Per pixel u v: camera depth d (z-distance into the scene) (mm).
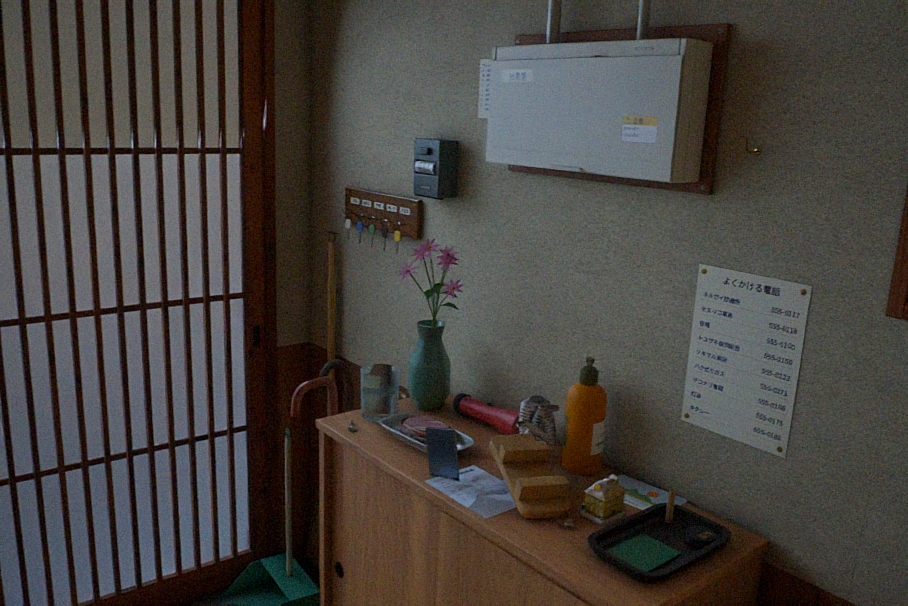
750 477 1377
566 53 1466
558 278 1678
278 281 2441
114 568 2306
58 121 1964
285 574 2490
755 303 1329
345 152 2263
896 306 1148
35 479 2109
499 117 1617
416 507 1573
